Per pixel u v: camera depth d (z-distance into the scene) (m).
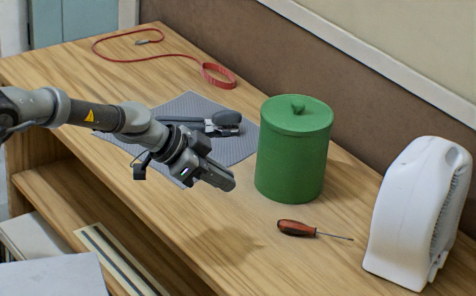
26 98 1.272
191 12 2.356
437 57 1.714
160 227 1.723
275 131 1.739
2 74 2.175
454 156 1.595
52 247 2.303
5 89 1.263
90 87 2.150
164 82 2.197
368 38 1.851
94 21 3.651
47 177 2.384
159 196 1.804
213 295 2.048
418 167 1.543
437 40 1.702
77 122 1.380
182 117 2.000
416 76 1.759
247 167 1.914
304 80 2.057
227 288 1.590
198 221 1.745
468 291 1.630
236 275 1.621
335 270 1.653
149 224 1.756
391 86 1.836
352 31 1.884
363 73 1.892
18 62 2.228
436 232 1.574
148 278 2.078
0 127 1.229
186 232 1.714
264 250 1.686
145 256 2.145
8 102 1.234
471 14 1.620
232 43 2.245
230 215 1.769
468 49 1.648
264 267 1.645
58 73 2.196
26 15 3.514
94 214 2.266
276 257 1.672
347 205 1.826
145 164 1.580
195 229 1.724
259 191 1.836
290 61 2.079
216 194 1.824
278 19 2.072
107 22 3.690
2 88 1.264
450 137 1.744
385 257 1.620
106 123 1.431
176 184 1.841
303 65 2.045
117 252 2.144
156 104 2.106
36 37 3.536
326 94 2.008
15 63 2.222
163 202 1.788
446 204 1.542
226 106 2.122
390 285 1.629
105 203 2.308
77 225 2.224
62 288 1.732
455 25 1.657
